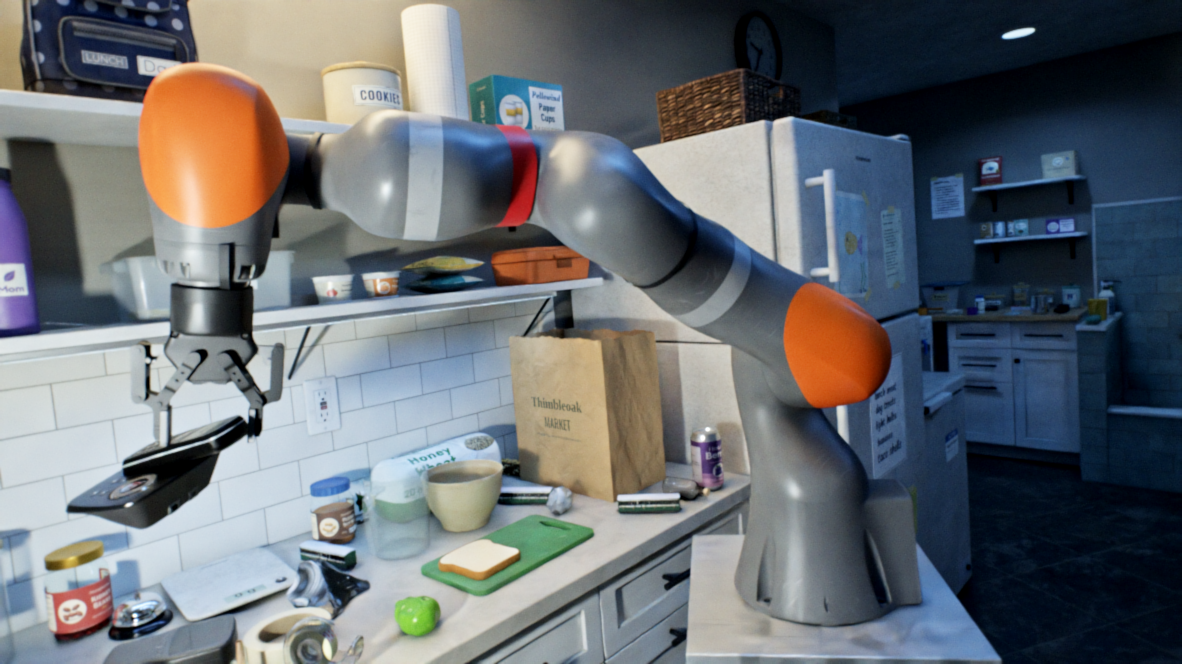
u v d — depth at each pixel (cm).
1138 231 403.8
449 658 91.0
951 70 431.2
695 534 136.5
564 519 134.5
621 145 76.9
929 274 487.5
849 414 158.0
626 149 76.5
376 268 152.0
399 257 156.2
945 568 249.8
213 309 66.4
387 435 152.2
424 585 110.6
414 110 144.9
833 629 91.1
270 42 136.0
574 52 198.5
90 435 113.0
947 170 472.6
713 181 154.5
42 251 109.6
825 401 94.1
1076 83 417.9
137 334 98.4
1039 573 279.5
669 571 131.4
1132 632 234.3
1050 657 224.3
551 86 165.8
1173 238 393.3
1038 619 246.7
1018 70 438.0
